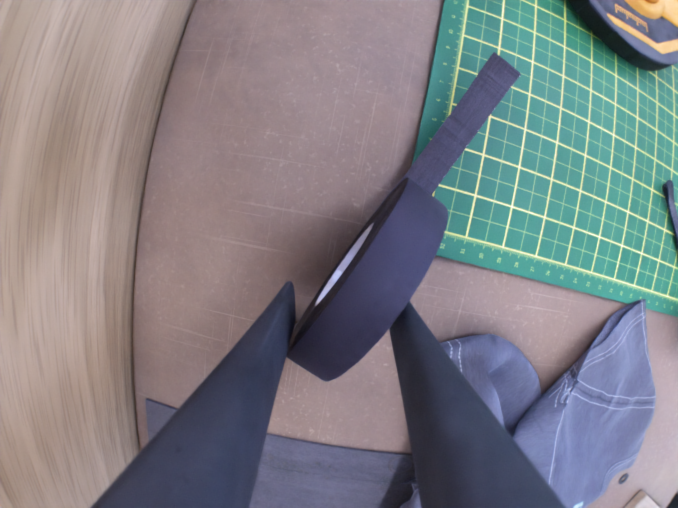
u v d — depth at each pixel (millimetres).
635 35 140
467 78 169
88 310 143
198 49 166
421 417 66
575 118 171
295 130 174
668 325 194
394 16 166
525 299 188
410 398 77
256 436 64
